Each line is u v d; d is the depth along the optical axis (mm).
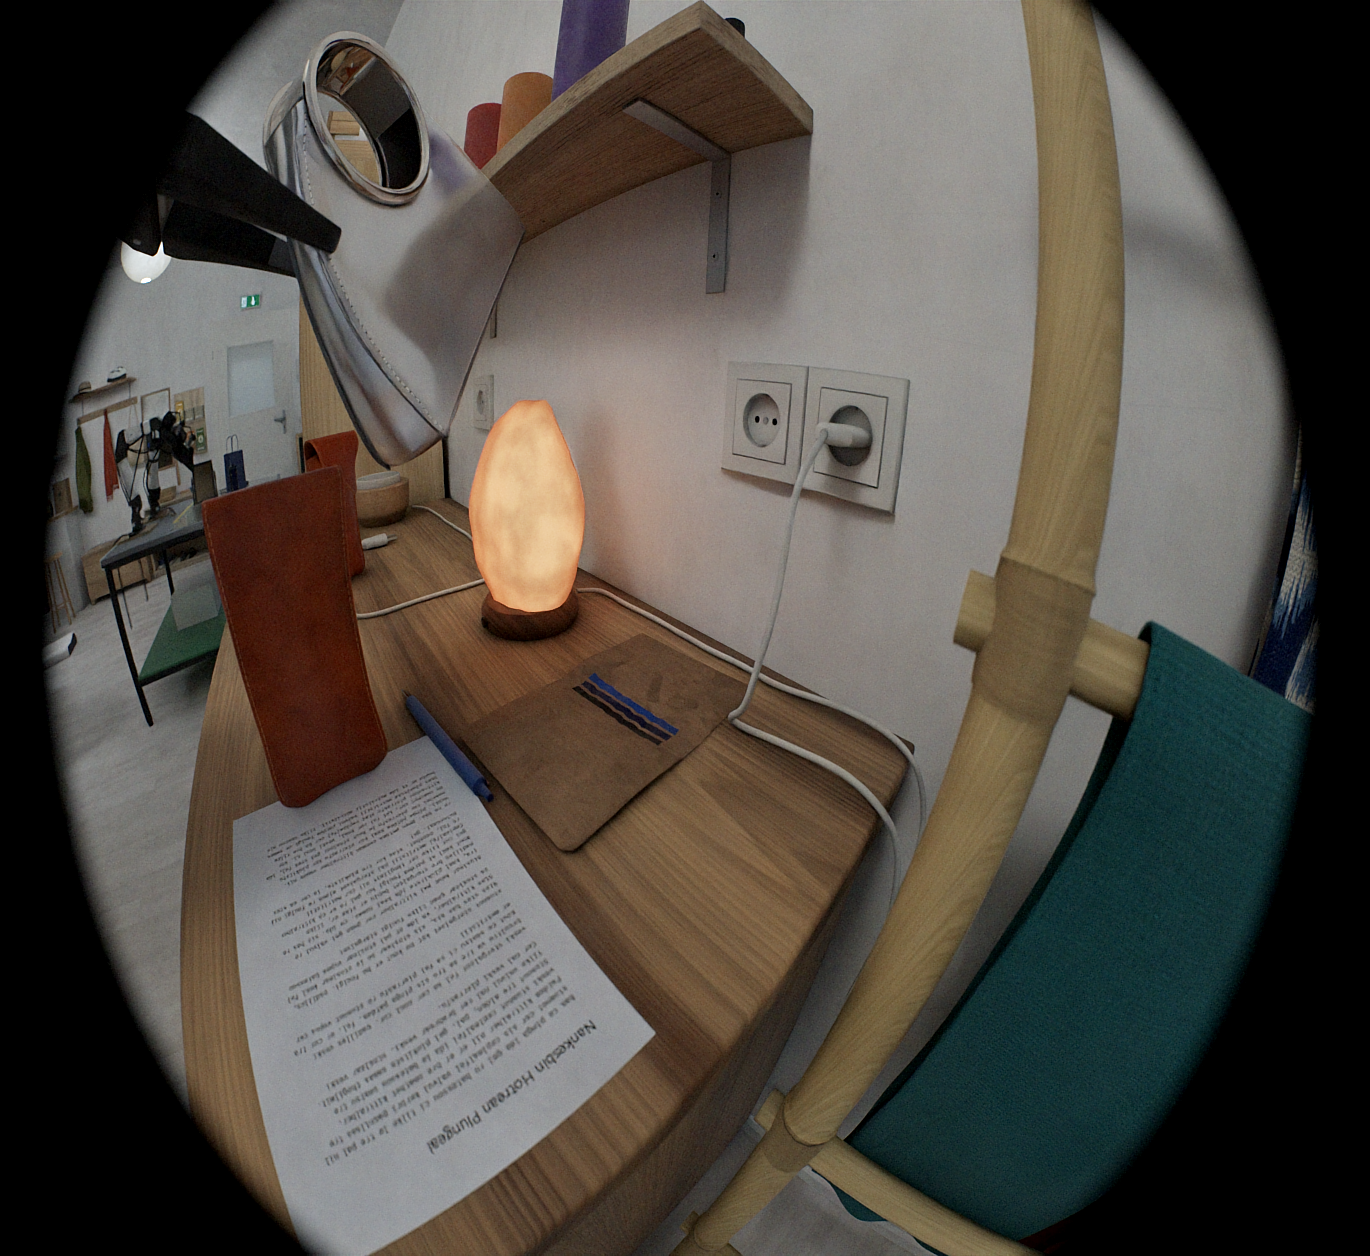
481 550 405
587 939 186
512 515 374
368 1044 119
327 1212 59
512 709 314
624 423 509
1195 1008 71
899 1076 224
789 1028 445
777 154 304
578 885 211
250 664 174
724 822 255
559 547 398
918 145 227
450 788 253
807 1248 445
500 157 342
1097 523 110
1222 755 73
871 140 249
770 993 170
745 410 384
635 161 356
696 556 472
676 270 409
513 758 275
